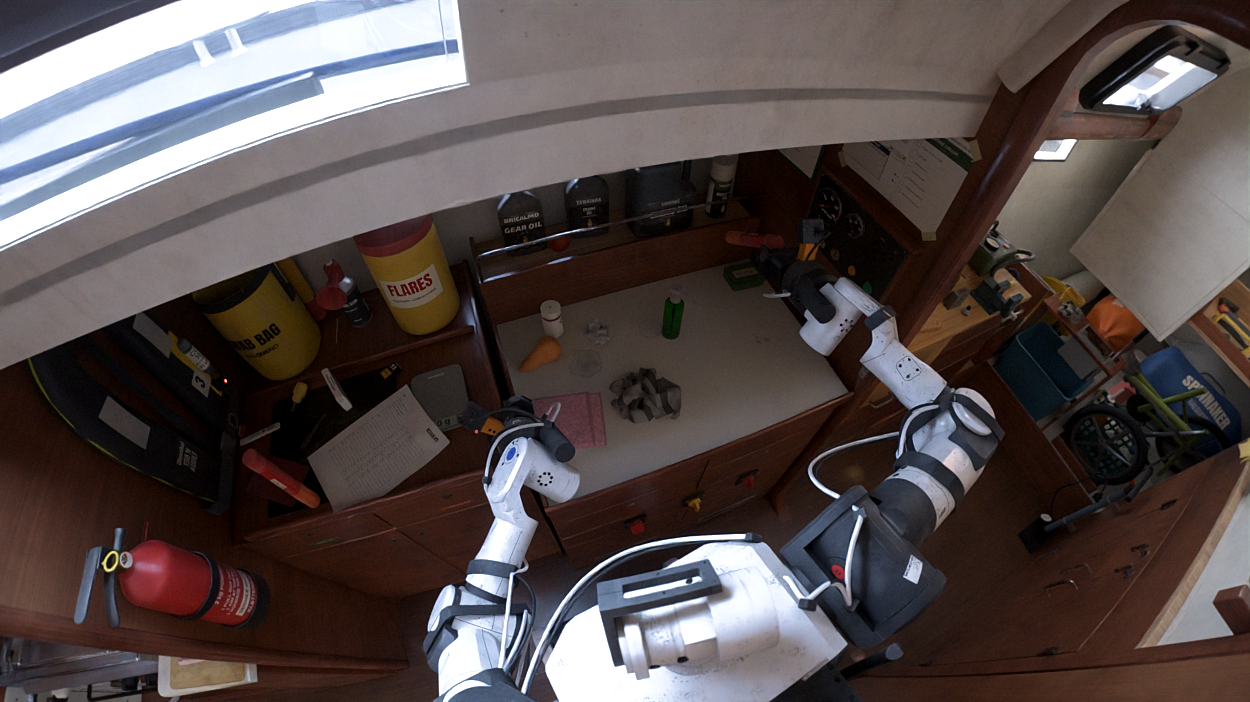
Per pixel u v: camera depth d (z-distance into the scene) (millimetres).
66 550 397
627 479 1007
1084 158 1865
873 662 325
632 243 1221
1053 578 1188
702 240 1303
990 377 1963
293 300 961
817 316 661
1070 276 2244
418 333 1116
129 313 327
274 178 318
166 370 668
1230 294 1045
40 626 320
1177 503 929
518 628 571
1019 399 1857
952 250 743
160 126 320
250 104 339
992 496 1794
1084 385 1698
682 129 450
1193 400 1494
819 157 1008
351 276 1184
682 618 292
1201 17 265
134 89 578
